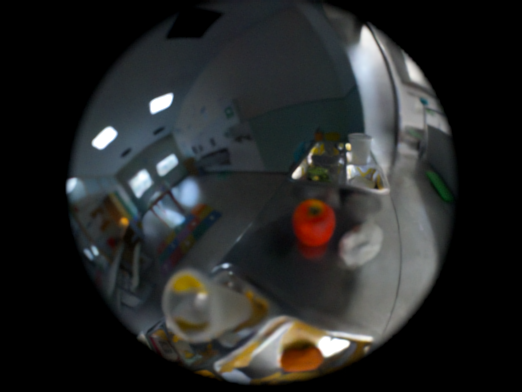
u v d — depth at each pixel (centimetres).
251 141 205.0
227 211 177.3
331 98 87.6
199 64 99.3
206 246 126.7
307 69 75.1
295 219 14.5
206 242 132.7
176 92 151.4
